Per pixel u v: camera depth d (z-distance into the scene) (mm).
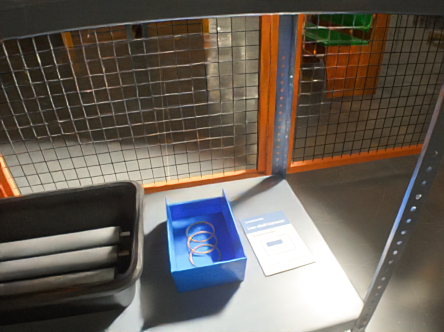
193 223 904
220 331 631
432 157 406
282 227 883
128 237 865
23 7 218
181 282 681
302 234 862
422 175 422
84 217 881
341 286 711
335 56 2302
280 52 877
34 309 594
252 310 670
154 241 858
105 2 231
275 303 683
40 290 668
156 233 884
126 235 843
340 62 2337
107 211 889
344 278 730
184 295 708
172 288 725
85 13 232
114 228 828
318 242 834
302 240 843
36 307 589
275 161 1092
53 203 848
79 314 651
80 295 559
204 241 846
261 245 827
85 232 817
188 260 792
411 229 490
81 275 695
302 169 1392
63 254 752
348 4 271
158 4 241
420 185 433
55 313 625
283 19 826
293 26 830
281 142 1053
